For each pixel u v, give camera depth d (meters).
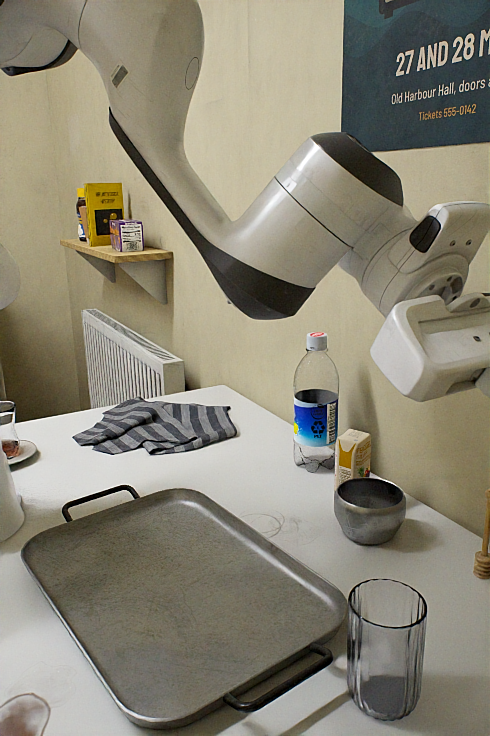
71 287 2.726
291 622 0.638
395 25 0.797
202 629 0.631
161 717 0.528
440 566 0.730
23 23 0.579
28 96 2.520
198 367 1.568
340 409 1.041
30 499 0.911
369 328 0.940
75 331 2.794
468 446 0.799
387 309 0.557
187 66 0.547
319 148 0.507
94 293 2.384
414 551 0.760
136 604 0.671
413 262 0.527
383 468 0.963
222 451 1.059
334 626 0.604
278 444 1.082
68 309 2.811
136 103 0.540
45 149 2.600
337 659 0.591
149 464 1.016
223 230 0.553
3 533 0.802
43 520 0.852
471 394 0.781
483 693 0.548
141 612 0.659
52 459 1.044
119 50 0.526
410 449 0.900
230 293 0.552
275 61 1.052
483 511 0.793
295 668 0.582
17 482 0.965
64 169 2.504
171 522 0.834
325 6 0.915
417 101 0.783
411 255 0.529
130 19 0.515
